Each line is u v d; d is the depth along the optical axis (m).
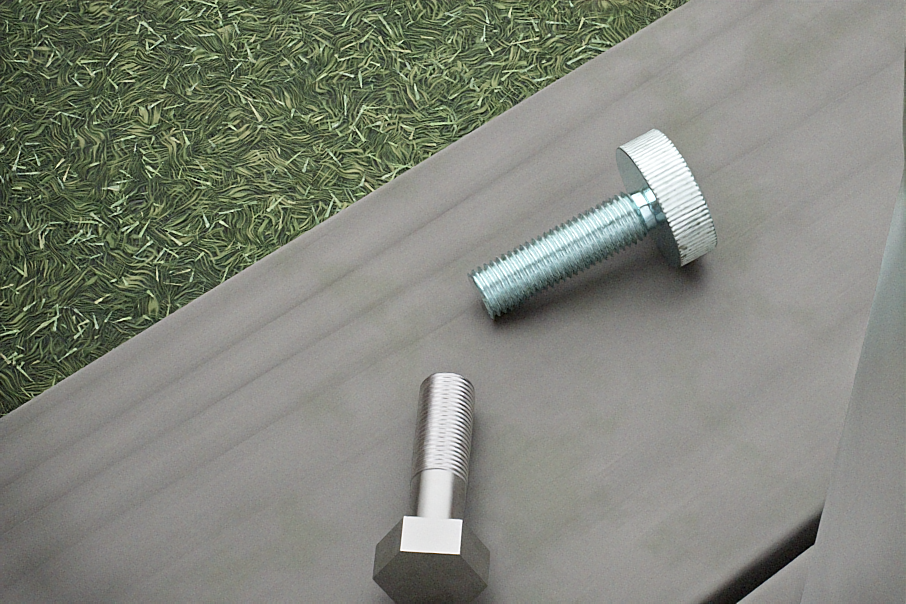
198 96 1.593
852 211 0.447
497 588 0.391
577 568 0.394
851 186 0.451
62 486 0.400
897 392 0.158
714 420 0.415
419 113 1.591
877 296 0.182
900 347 0.158
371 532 0.397
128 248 1.506
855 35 0.477
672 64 0.470
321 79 1.607
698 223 0.420
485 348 0.423
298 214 1.530
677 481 0.406
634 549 0.397
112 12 1.641
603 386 0.419
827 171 0.453
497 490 0.404
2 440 0.406
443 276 0.433
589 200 0.446
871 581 0.165
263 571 0.391
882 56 0.474
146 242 1.510
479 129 0.457
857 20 0.480
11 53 1.610
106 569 0.390
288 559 0.393
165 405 0.412
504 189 0.447
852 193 0.450
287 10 1.648
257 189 1.542
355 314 0.427
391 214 0.442
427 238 0.439
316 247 0.436
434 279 0.433
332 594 0.389
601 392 0.418
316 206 1.535
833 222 0.445
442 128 1.583
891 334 0.163
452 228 0.441
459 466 0.394
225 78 1.605
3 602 0.385
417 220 0.441
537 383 0.419
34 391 1.431
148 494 0.400
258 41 1.628
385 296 0.430
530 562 0.395
